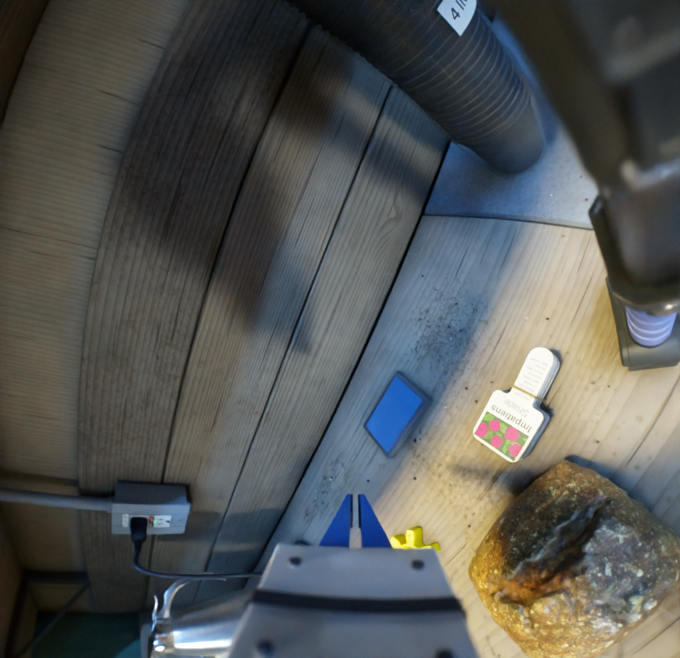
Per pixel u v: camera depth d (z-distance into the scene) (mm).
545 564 149
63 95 204
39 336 301
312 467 556
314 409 509
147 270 310
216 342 384
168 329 350
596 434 189
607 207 65
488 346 302
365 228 398
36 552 421
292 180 330
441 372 353
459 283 349
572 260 227
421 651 63
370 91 308
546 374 212
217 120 267
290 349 436
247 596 391
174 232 305
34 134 209
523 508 185
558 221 241
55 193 247
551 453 221
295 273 387
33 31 155
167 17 204
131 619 595
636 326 125
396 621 77
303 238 369
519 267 279
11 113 188
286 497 591
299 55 260
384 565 110
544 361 215
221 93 254
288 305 403
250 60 245
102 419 360
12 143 202
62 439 365
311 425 523
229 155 290
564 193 233
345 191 362
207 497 501
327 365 477
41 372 318
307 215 357
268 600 90
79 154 240
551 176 245
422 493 338
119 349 333
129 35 200
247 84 258
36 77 182
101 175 261
